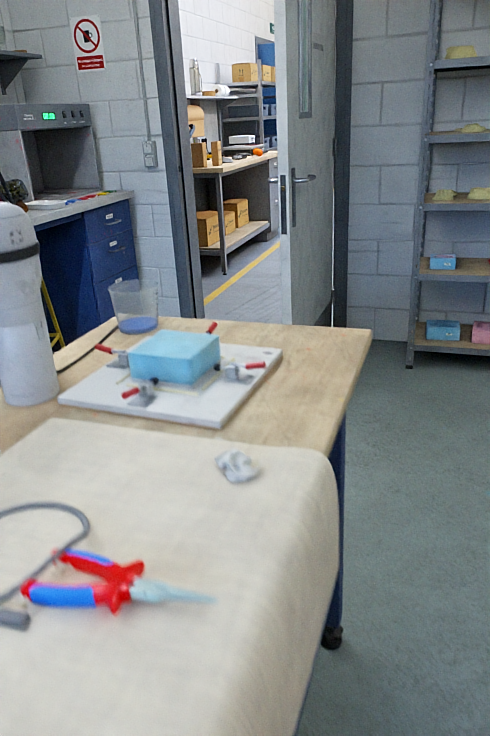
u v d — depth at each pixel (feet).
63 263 10.938
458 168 9.945
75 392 3.265
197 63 17.663
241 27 22.967
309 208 9.037
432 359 10.573
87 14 10.902
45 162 12.011
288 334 4.091
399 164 10.212
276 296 14.674
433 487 7.056
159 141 11.418
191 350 3.275
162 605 1.872
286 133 7.552
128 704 1.558
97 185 11.840
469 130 8.816
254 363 3.231
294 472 2.487
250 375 3.332
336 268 11.249
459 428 8.297
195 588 1.925
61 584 1.972
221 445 2.756
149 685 1.603
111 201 10.988
